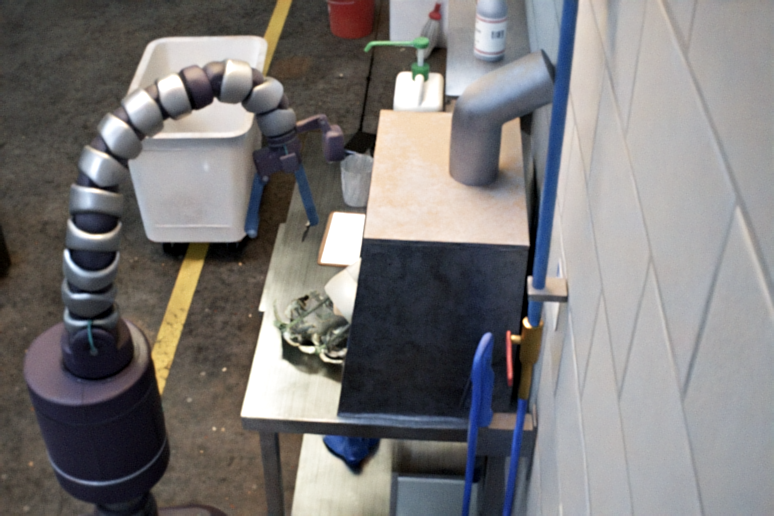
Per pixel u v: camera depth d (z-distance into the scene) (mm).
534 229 2195
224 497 3117
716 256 750
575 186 1569
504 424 1962
